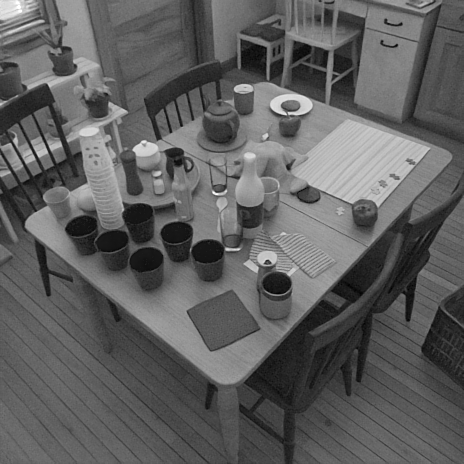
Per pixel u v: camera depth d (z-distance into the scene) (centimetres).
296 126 185.7
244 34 369.5
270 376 148.3
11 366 206.6
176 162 142.4
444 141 313.8
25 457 179.5
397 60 300.6
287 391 145.5
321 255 144.3
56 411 191.8
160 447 180.6
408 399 191.1
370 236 149.9
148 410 191.0
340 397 192.8
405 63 298.2
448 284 231.0
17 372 204.5
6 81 235.6
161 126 336.1
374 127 192.6
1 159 235.3
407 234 137.5
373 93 324.2
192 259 133.4
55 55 256.7
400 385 195.3
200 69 206.2
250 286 137.3
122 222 156.3
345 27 335.2
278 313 126.9
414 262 164.7
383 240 186.8
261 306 129.1
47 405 193.6
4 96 242.8
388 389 194.3
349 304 203.2
